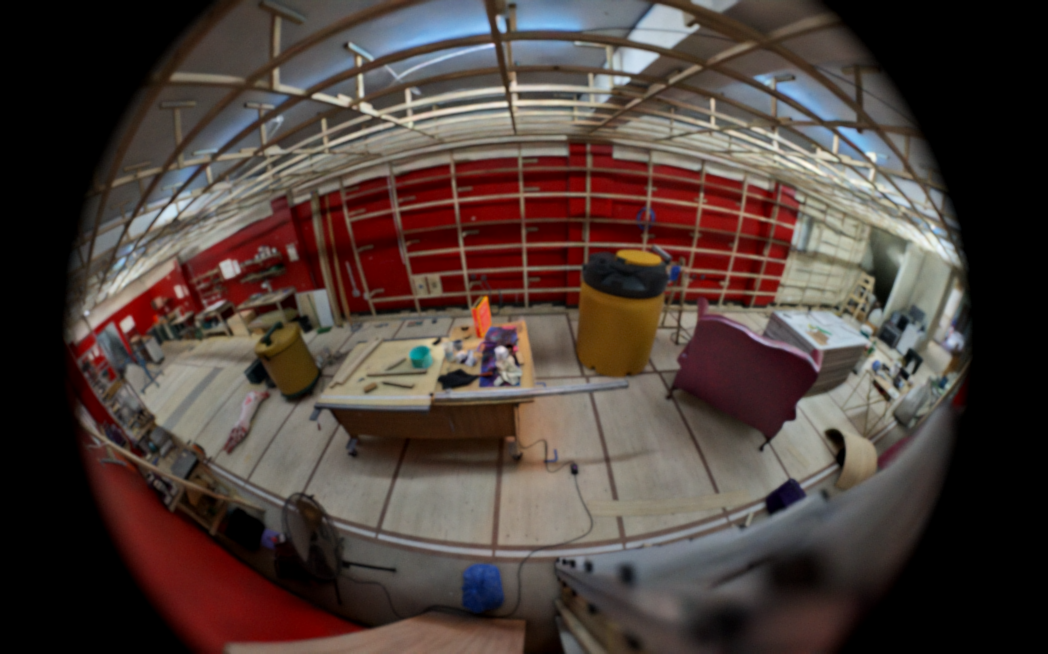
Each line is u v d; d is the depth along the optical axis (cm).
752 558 23.4
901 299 207.7
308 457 201.3
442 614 101.5
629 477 185.8
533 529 158.4
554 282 417.9
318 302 419.3
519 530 158.3
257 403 250.2
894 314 233.8
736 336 163.7
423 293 410.5
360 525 153.4
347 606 97.3
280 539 75.4
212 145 91.3
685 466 184.2
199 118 51.9
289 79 76.6
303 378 265.3
